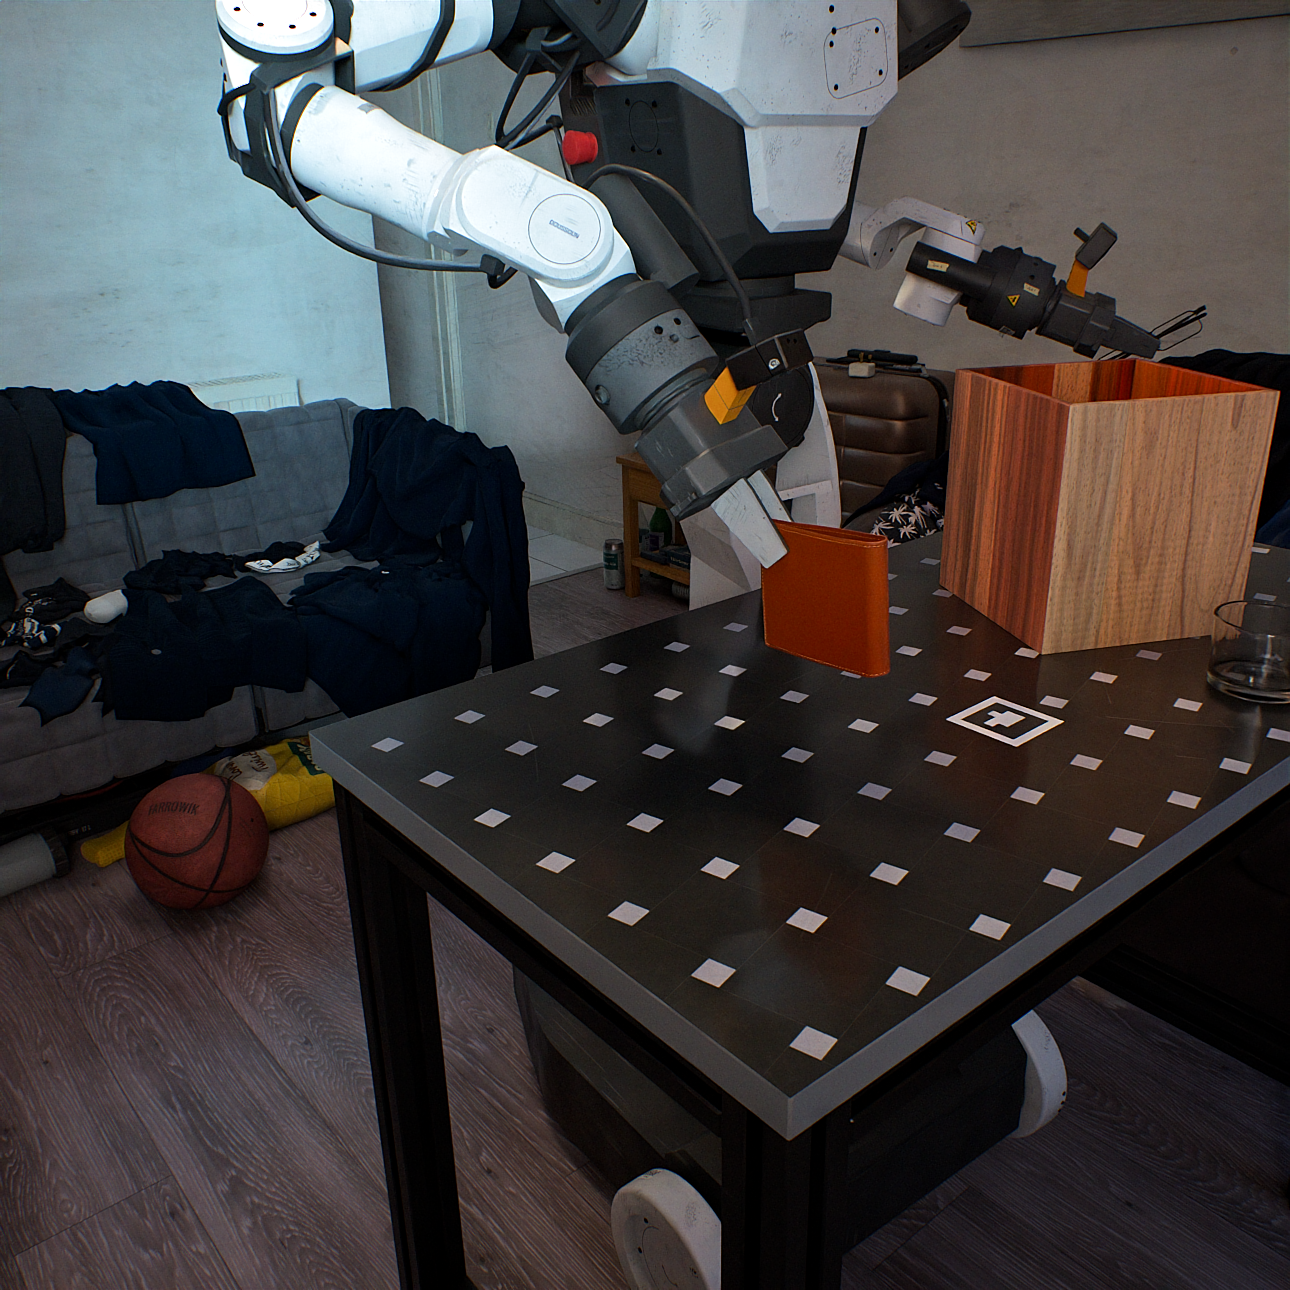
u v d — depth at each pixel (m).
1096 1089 1.661
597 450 3.923
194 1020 1.833
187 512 2.675
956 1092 1.408
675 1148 1.337
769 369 0.772
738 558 1.223
